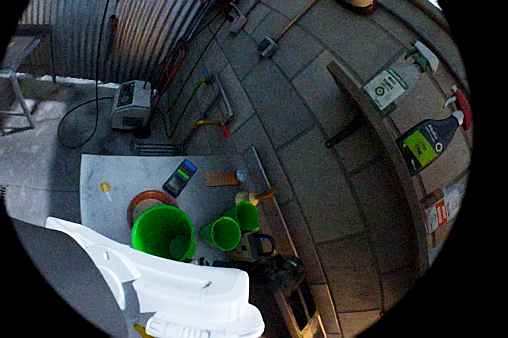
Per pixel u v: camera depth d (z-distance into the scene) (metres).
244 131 0.711
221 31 0.950
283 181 0.533
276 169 0.562
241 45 0.771
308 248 0.405
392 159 0.161
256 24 0.688
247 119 0.705
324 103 0.437
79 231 0.080
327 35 0.415
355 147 0.352
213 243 0.267
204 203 0.418
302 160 0.485
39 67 0.582
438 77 0.136
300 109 0.503
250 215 0.396
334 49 0.401
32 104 0.564
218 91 0.823
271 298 0.188
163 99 1.698
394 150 0.160
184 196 0.395
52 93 0.765
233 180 0.513
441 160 0.134
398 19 0.202
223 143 0.826
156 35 1.078
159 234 0.183
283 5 0.557
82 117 0.940
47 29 0.421
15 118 0.386
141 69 1.319
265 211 0.527
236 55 0.798
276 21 0.590
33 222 0.276
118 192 0.287
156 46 1.183
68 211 0.537
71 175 0.678
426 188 0.160
